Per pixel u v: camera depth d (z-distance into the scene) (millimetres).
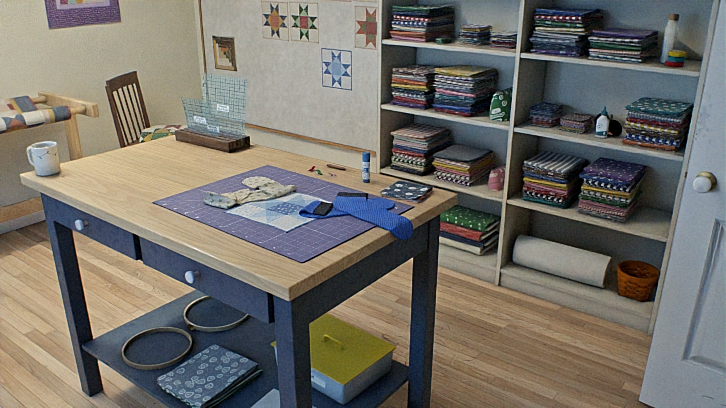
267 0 4011
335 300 1557
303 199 1812
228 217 1685
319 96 3984
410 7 3060
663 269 2628
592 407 2309
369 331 2789
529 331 2791
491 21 3124
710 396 2127
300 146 4263
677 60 2409
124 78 3952
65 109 3256
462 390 2405
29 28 3615
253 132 4517
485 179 3272
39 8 3633
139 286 3158
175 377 2025
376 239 1568
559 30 2637
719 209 1943
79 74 3932
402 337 2746
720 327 2042
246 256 1471
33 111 3151
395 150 3373
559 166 2899
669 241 2578
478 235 3223
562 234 3236
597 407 2309
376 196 1839
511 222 3119
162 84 4447
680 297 2107
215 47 4454
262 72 4238
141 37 4223
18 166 3755
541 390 2403
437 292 3119
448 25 3208
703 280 2042
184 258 1601
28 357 2579
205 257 1491
